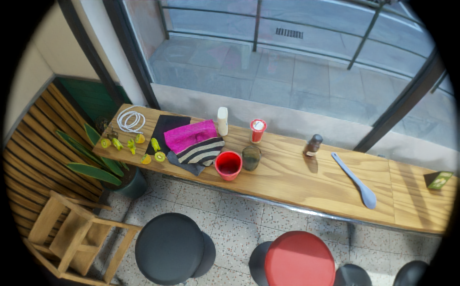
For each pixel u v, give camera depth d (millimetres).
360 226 1695
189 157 856
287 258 909
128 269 1514
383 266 1512
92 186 1595
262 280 1481
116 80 993
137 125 983
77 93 1184
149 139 942
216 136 941
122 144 927
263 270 1513
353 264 1527
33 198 1063
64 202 1029
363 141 1114
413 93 746
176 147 903
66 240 1138
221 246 1624
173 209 1775
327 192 814
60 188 1274
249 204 1803
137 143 930
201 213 1760
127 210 1762
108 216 1728
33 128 1001
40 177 1102
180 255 913
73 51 873
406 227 749
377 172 859
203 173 855
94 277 1464
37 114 1010
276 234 1673
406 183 830
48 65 1007
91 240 1148
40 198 1117
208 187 1597
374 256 1559
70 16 636
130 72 1059
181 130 953
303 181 839
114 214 1739
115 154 899
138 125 983
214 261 1560
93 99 1200
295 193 813
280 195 808
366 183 833
